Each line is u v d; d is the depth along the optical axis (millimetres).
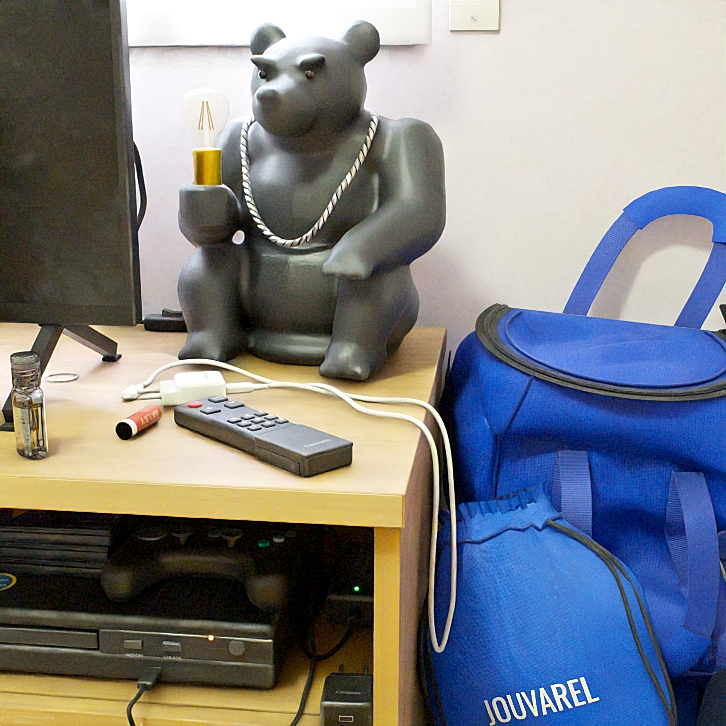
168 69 1204
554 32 1143
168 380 904
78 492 733
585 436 968
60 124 877
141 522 945
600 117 1158
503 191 1190
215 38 1093
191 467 752
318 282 995
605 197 1177
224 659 808
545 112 1164
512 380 979
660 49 1133
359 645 886
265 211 1011
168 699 807
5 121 882
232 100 1203
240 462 762
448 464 891
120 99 866
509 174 1184
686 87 1139
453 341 1238
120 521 887
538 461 1002
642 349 1019
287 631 857
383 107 1184
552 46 1146
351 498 709
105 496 731
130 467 752
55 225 898
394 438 815
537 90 1159
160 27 1138
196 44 1176
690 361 1010
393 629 742
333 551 1065
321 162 994
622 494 994
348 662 859
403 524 710
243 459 768
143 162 1233
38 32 861
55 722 796
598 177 1173
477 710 887
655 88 1143
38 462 762
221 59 1193
